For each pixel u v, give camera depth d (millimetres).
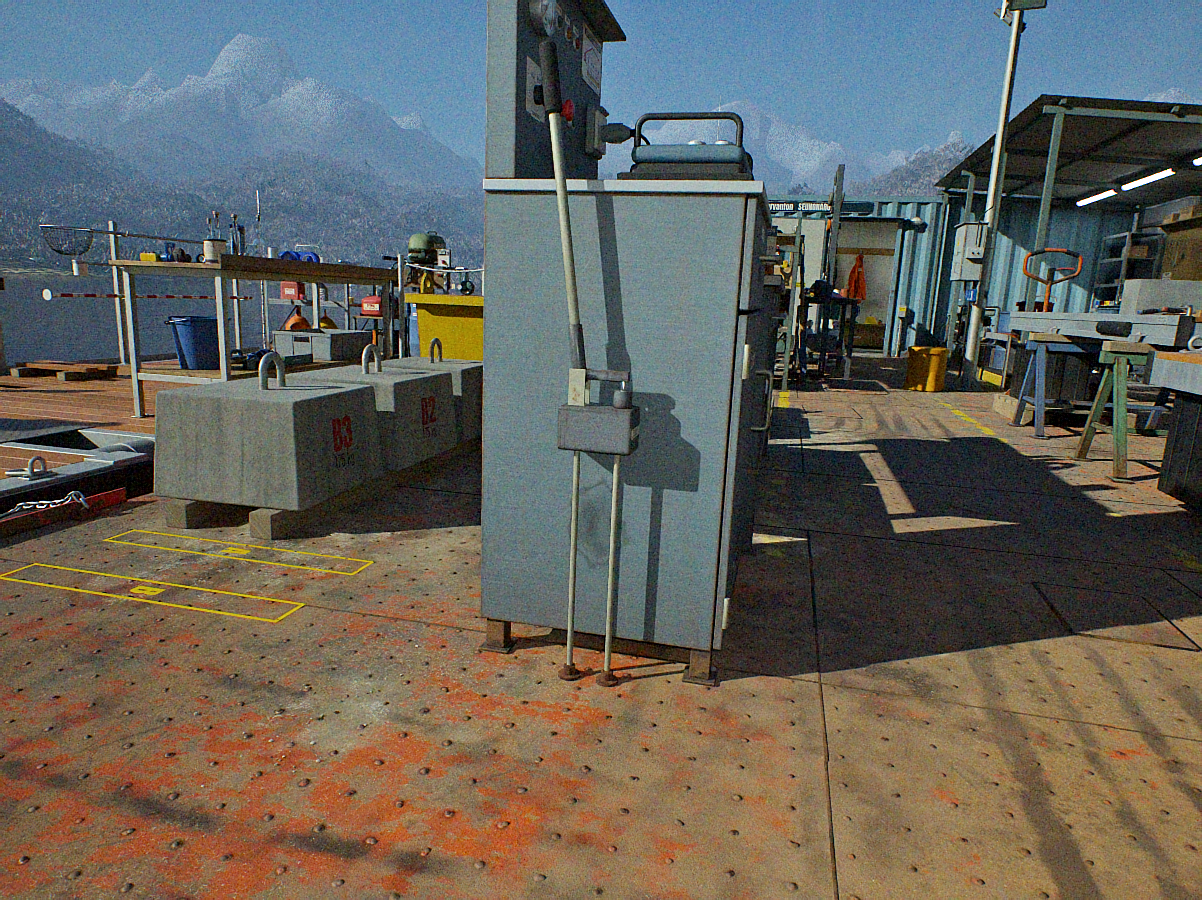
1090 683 1519
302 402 2167
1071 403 4697
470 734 1252
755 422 2142
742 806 1102
